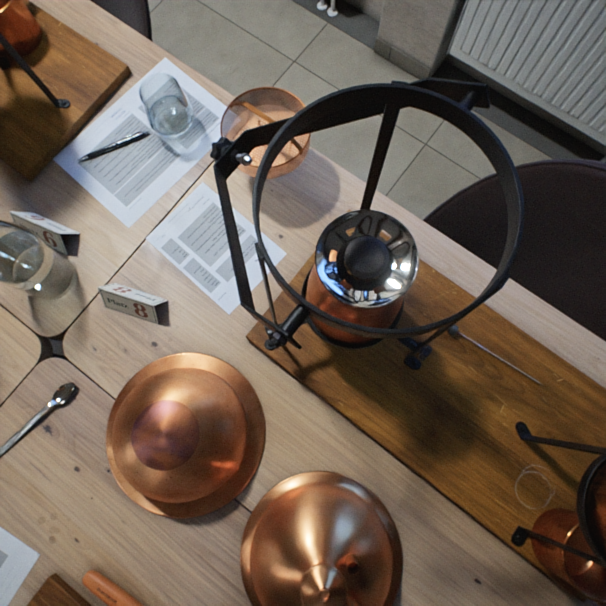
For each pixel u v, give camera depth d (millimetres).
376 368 764
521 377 756
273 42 1822
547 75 1437
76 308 818
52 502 746
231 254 421
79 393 784
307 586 574
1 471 758
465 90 412
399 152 1704
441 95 396
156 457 646
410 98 409
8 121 882
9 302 823
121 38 943
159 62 929
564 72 1394
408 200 1661
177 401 667
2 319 816
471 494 717
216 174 496
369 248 508
